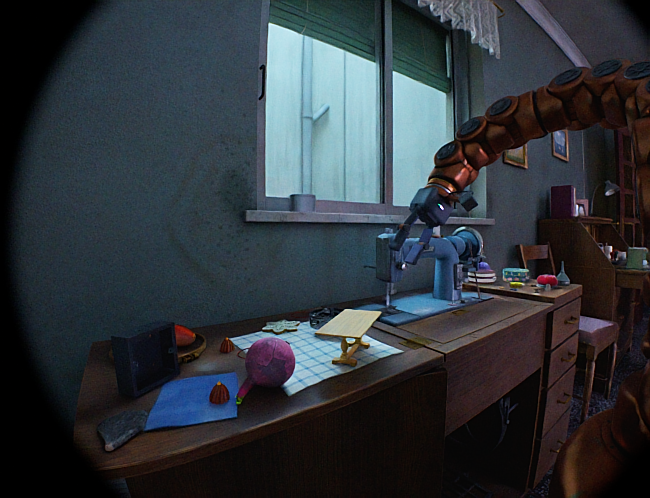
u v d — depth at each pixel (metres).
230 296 0.813
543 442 0.941
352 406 0.500
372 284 1.120
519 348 0.812
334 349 0.588
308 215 0.919
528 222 1.915
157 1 0.667
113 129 0.636
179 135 0.726
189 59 0.729
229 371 0.489
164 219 0.712
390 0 1.281
